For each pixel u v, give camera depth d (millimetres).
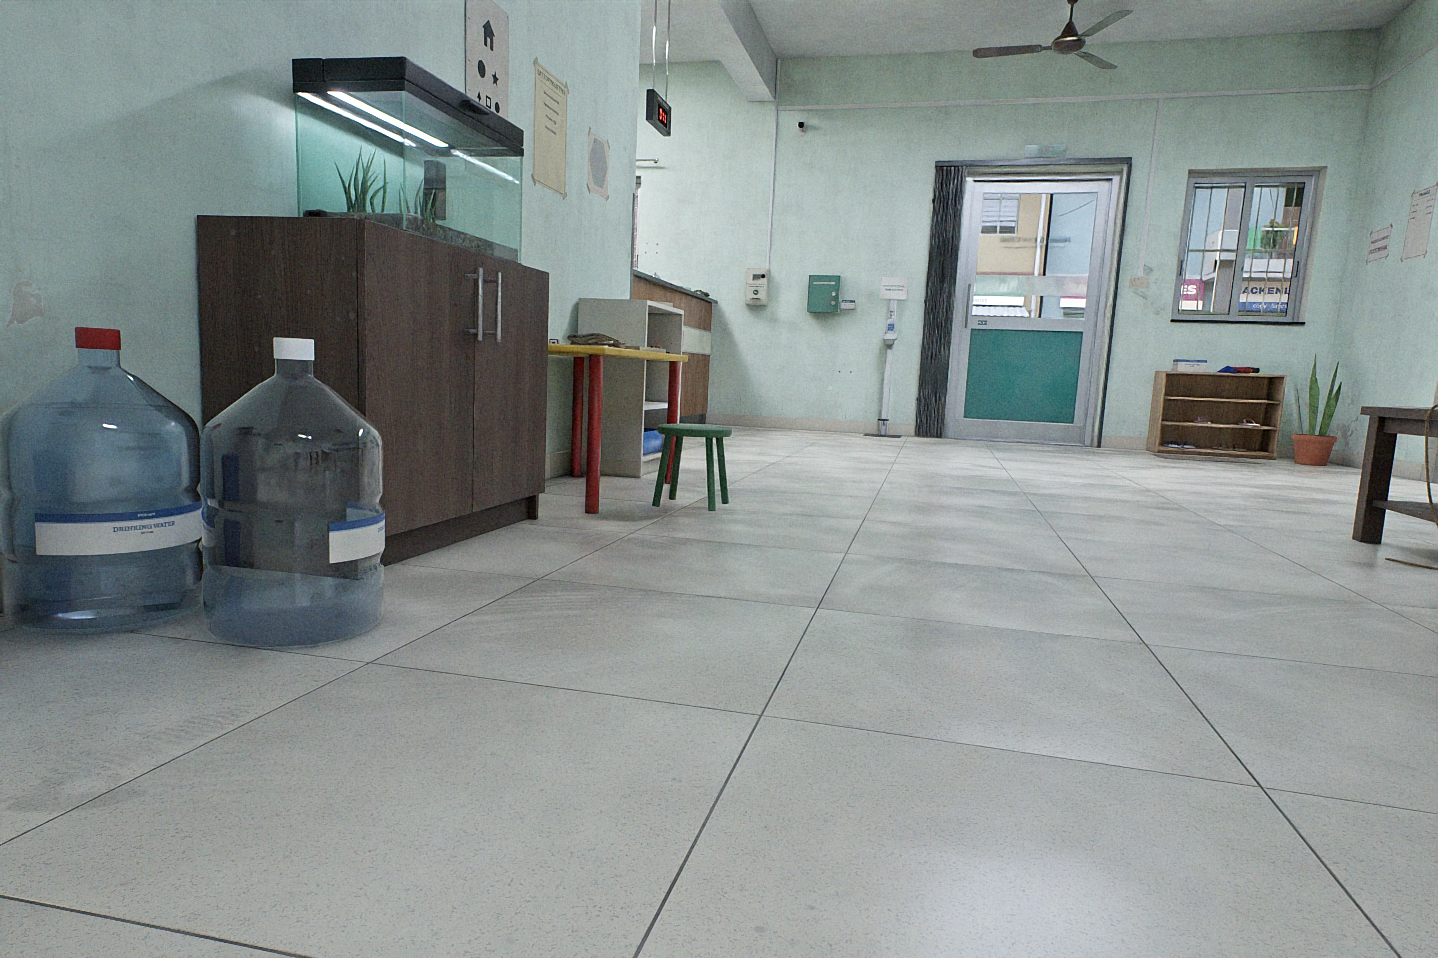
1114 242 7082
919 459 5361
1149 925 787
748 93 7371
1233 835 955
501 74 3024
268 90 2029
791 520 2870
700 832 903
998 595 1978
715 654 1468
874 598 1896
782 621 1685
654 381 4289
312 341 1452
